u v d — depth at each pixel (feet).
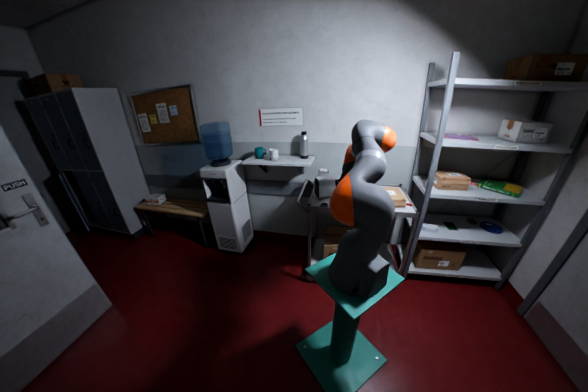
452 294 5.256
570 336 3.314
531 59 3.246
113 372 3.738
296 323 4.869
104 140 6.607
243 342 4.440
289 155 6.448
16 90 6.584
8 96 6.402
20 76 6.637
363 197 2.270
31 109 6.314
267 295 5.680
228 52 5.496
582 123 3.257
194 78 6.051
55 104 5.910
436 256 5.405
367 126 3.027
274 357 4.132
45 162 7.680
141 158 8.011
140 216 8.306
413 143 5.425
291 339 4.497
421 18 4.164
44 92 6.133
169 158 7.642
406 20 4.254
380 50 4.664
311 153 6.273
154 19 5.492
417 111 5.056
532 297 4.203
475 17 3.894
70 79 6.397
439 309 4.893
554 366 3.429
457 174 4.775
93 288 4.729
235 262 6.937
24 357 3.387
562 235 3.750
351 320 3.192
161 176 8.071
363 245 2.483
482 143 3.851
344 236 2.799
